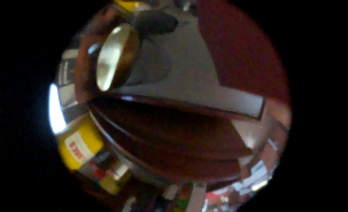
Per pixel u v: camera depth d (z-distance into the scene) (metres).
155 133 0.099
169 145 0.080
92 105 0.160
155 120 0.133
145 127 0.109
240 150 0.054
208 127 0.120
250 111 0.093
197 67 0.114
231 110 0.113
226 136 0.091
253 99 0.083
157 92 0.153
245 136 0.787
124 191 0.177
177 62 0.122
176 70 0.128
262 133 0.550
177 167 0.051
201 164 0.053
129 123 0.111
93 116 0.099
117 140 0.069
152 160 0.057
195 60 0.111
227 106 0.115
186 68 0.121
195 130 0.112
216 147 0.073
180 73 0.127
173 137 0.094
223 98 0.114
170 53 0.119
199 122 0.137
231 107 0.112
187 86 0.131
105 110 0.141
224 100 0.114
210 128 0.116
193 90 0.130
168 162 0.057
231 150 0.061
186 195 0.050
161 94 0.152
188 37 0.095
